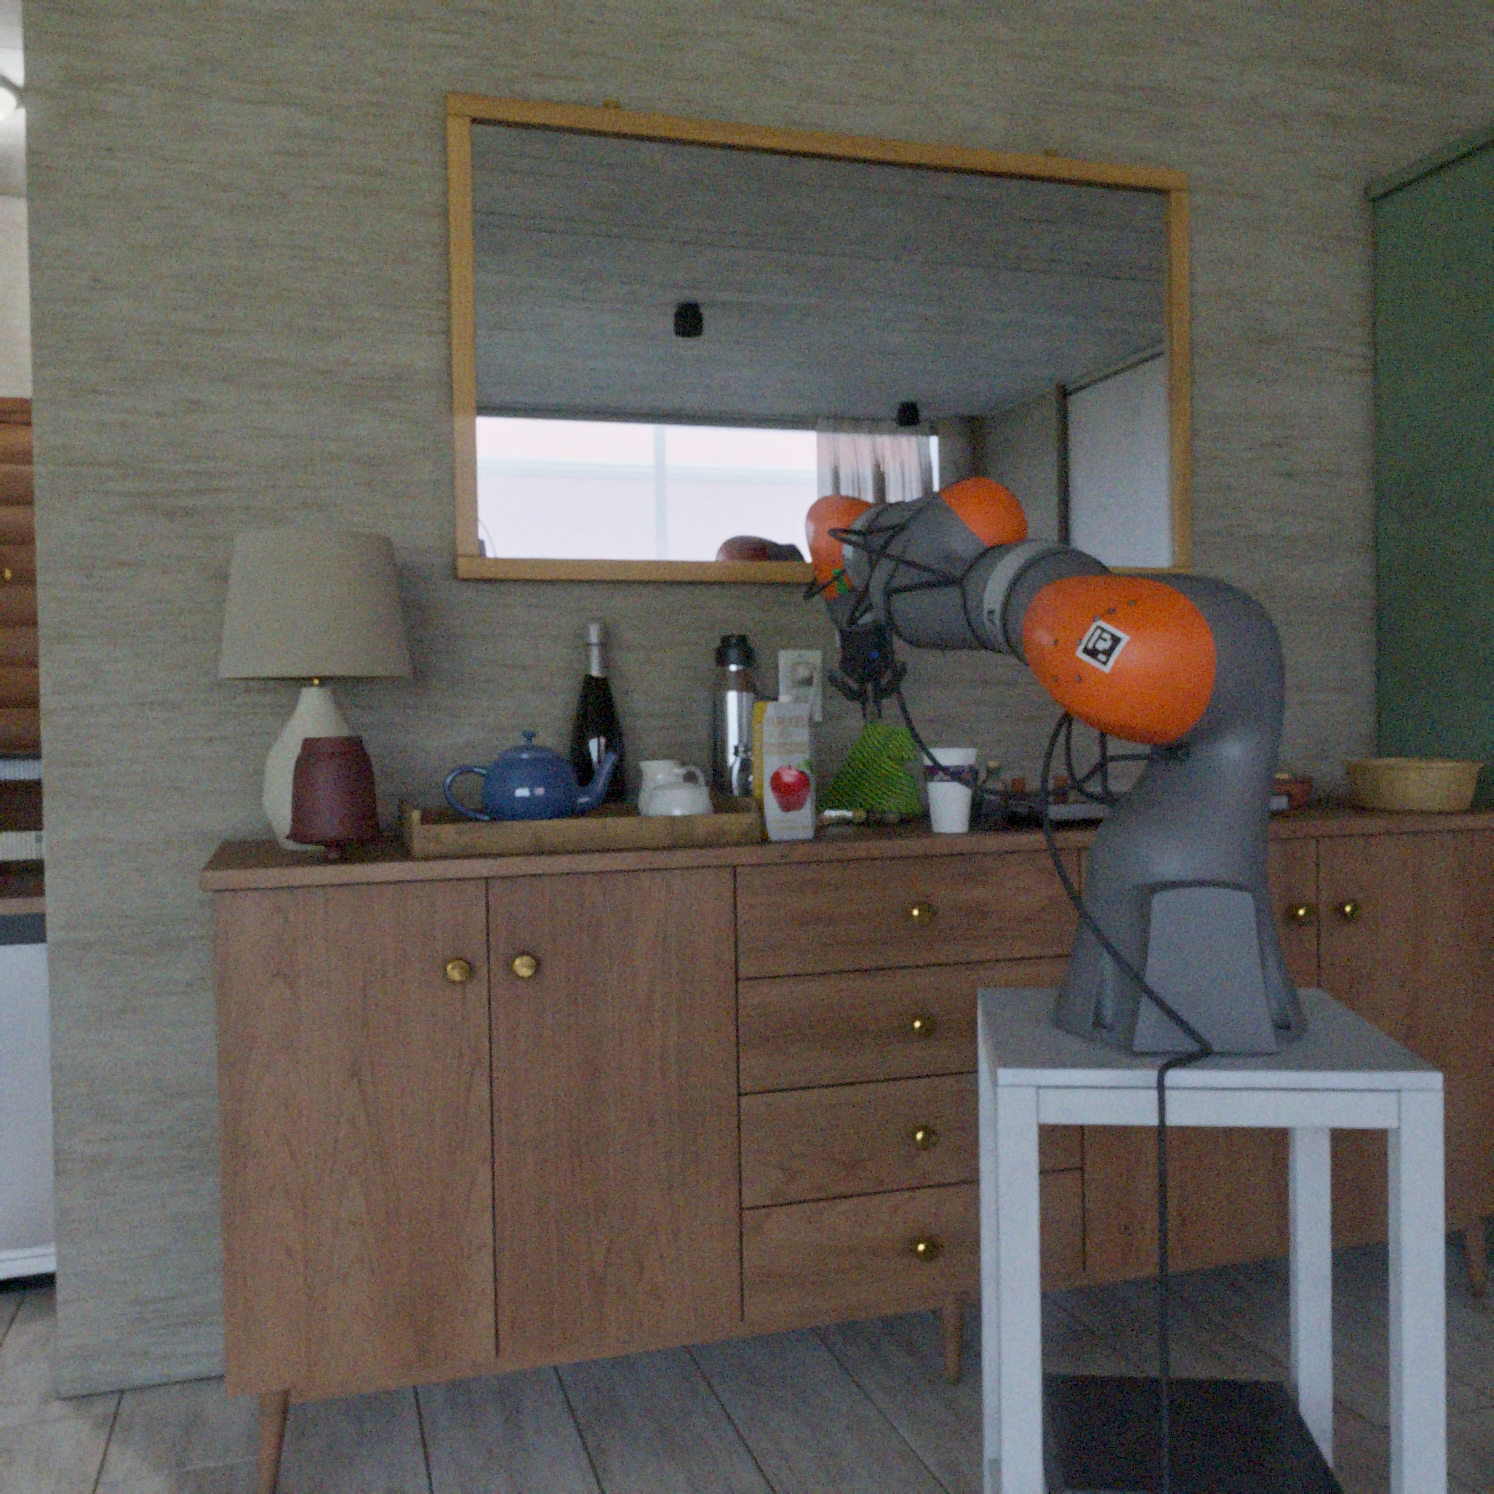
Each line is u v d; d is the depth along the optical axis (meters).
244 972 1.740
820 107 2.403
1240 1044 1.296
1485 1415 1.976
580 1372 2.152
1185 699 1.339
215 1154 2.150
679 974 1.899
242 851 1.966
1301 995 1.564
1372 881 2.219
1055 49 2.528
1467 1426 1.947
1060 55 2.531
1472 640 2.519
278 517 2.162
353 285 2.189
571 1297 1.863
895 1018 1.990
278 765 1.962
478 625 2.251
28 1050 2.508
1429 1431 1.236
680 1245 1.905
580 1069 1.862
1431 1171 1.231
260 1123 1.748
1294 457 2.686
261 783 2.161
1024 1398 1.273
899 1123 1.994
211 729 2.139
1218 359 2.635
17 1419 2.036
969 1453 1.898
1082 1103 1.264
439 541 2.232
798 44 2.390
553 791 2.027
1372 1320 2.286
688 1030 1.903
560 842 1.878
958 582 1.624
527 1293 1.846
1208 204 2.623
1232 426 2.646
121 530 2.099
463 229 2.208
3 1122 2.495
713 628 2.363
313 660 1.897
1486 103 2.802
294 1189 1.761
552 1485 1.836
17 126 4.628
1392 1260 1.261
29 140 2.056
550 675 2.286
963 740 2.497
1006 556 1.590
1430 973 2.254
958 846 2.000
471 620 2.248
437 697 2.235
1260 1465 1.376
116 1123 2.110
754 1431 1.966
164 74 2.106
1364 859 2.214
